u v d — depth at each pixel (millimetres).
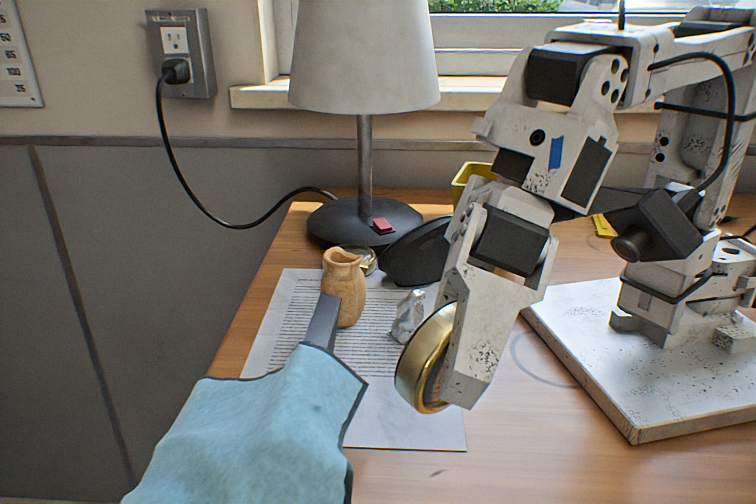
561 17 809
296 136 811
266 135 813
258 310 525
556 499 334
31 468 1196
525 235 239
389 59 523
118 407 1092
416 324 463
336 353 463
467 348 227
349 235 627
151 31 712
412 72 538
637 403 384
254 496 292
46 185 870
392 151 812
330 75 529
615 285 531
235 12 736
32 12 751
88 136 830
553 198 234
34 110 816
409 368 246
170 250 914
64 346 1026
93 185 866
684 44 266
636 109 735
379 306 529
